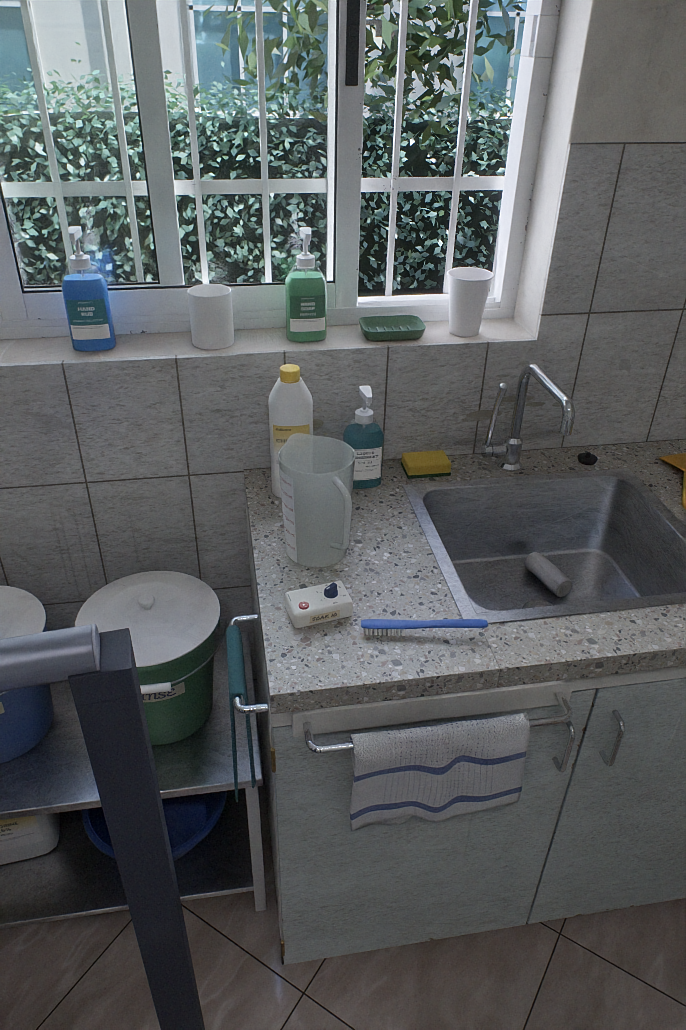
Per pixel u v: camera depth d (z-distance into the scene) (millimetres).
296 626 1117
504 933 1630
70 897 1580
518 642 1105
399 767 1043
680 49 1220
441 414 1518
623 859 1460
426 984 1541
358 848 1287
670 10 1186
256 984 1536
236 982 1539
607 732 1220
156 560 1594
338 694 1034
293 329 1410
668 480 1505
